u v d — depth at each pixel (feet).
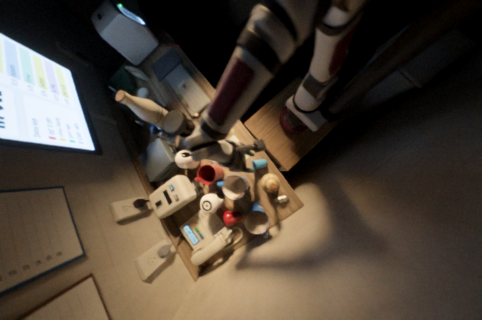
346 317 0.411
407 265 0.422
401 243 0.495
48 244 0.691
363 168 1.265
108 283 0.835
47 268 0.636
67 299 0.629
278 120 2.065
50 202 0.804
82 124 1.156
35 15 1.675
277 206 1.525
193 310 0.963
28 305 0.539
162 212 1.340
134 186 1.574
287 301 0.600
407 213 0.582
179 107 1.930
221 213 1.641
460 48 1.652
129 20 1.658
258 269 0.974
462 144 0.672
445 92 1.382
